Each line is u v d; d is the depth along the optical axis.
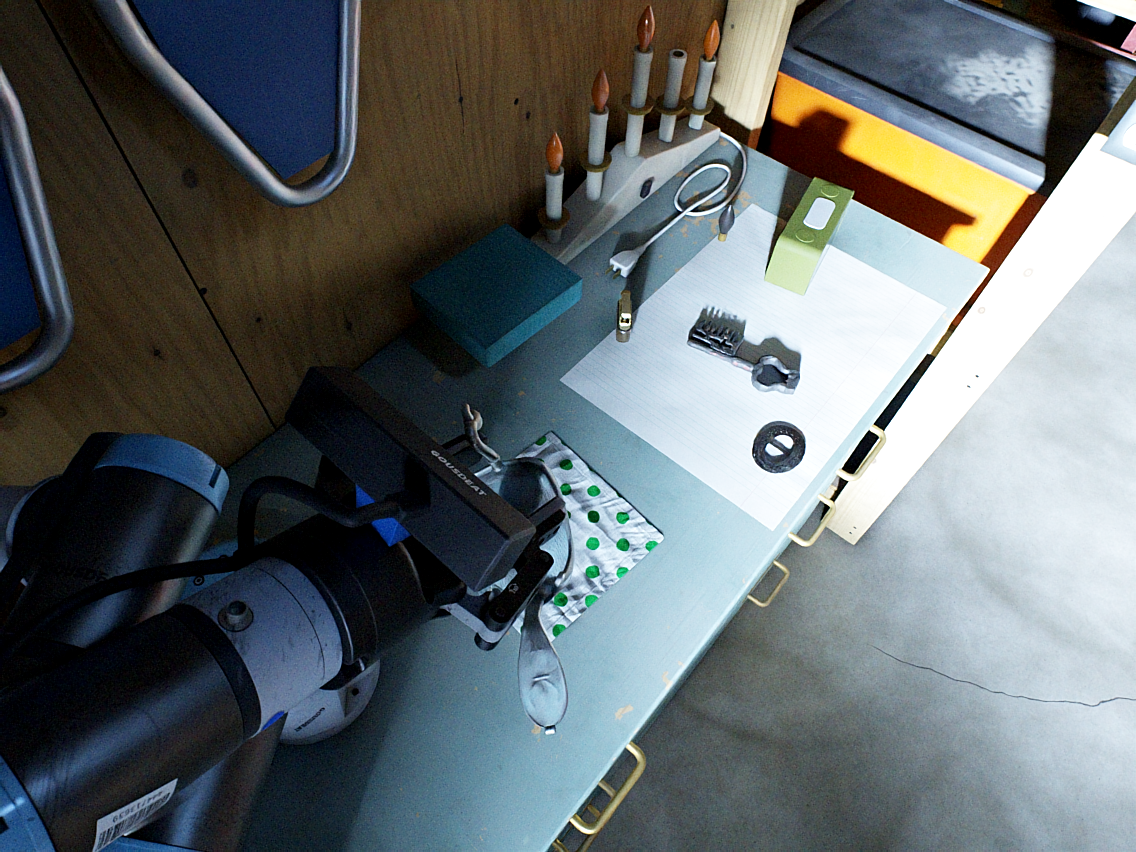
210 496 0.382
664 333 0.925
